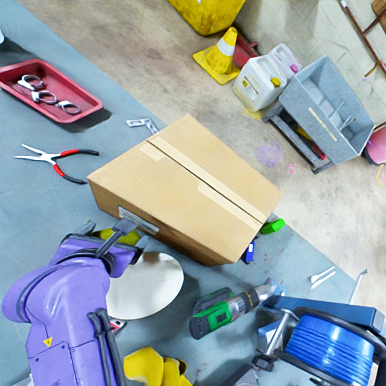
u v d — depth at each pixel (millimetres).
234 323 724
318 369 377
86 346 290
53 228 509
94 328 307
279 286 860
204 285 690
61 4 1216
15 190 484
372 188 3014
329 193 2381
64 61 589
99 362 296
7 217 469
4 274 450
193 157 516
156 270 528
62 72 581
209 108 1668
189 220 479
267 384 749
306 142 2172
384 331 509
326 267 1057
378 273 2646
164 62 1521
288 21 1863
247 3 1871
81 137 577
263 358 597
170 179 472
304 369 377
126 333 549
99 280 336
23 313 277
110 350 314
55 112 553
